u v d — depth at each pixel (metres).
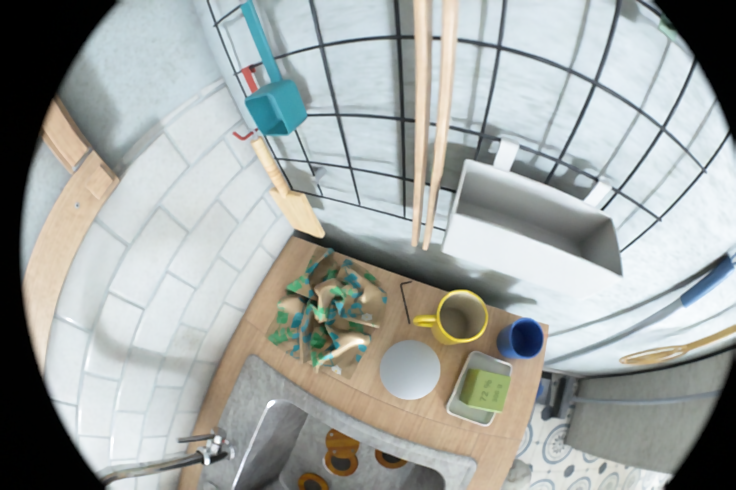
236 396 0.307
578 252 0.174
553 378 0.916
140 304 0.172
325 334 0.368
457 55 0.118
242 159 0.300
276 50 0.151
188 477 0.171
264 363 0.345
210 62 0.160
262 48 0.106
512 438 0.239
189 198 0.229
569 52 0.070
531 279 0.166
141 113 0.109
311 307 0.368
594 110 0.092
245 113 0.254
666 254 0.118
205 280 0.294
